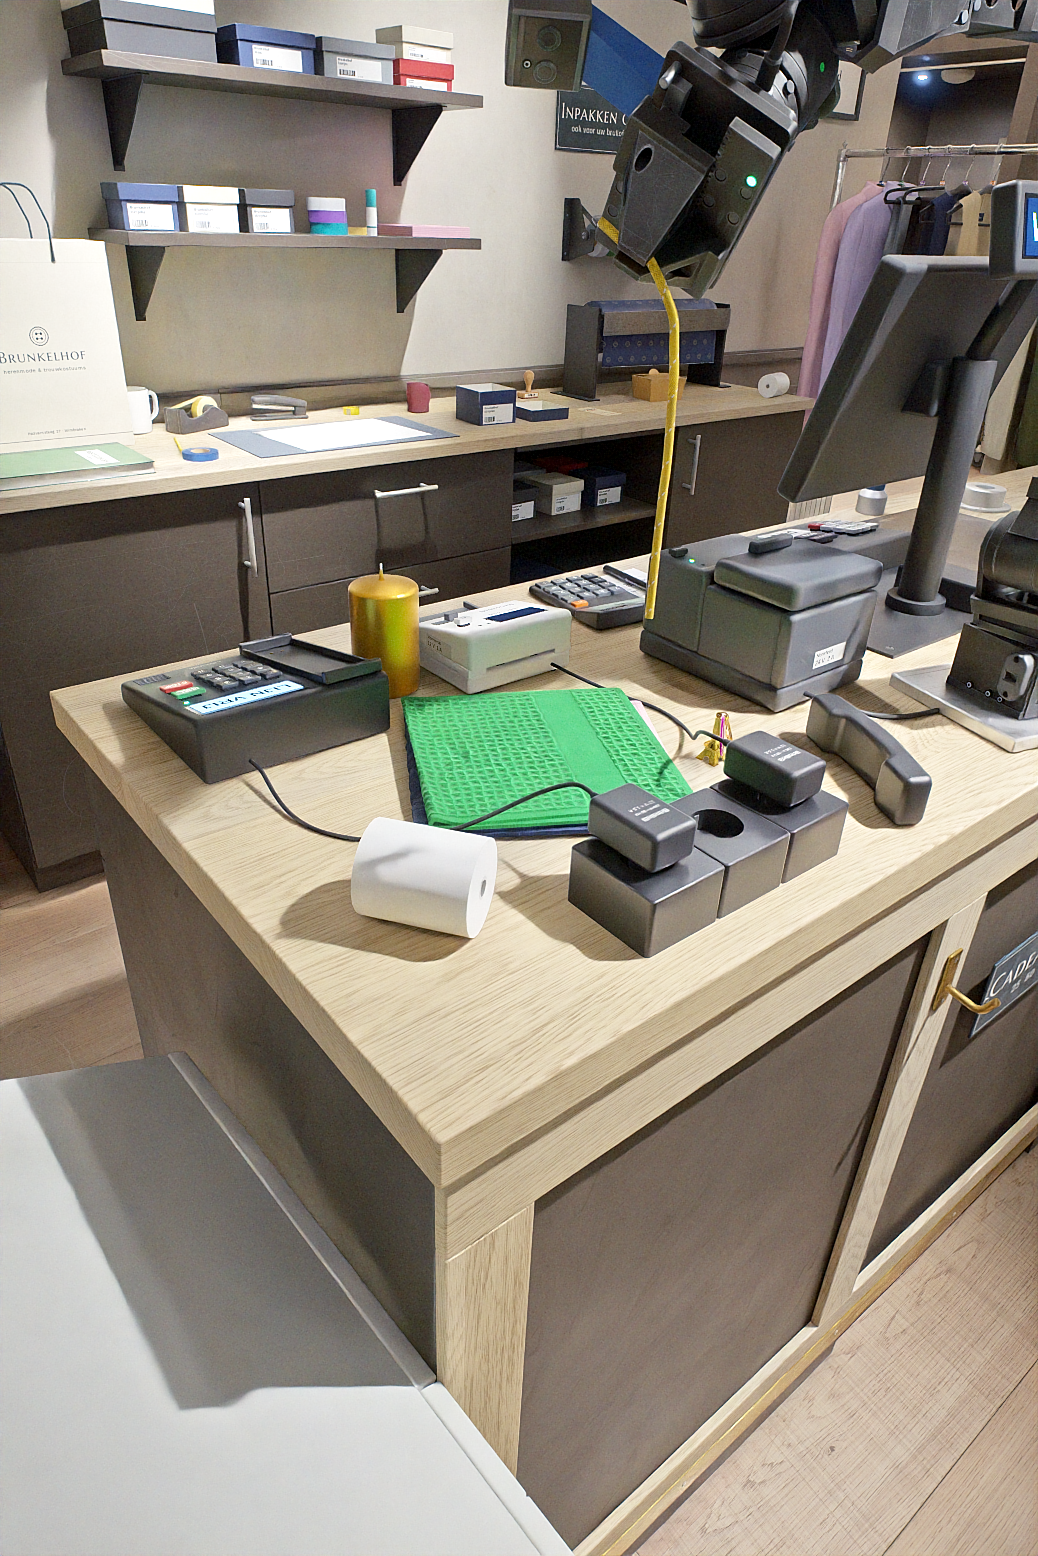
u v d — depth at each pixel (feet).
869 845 2.538
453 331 9.252
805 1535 3.878
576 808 2.532
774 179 10.978
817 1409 4.293
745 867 2.223
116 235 6.678
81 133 6.818
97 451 6.604
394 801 2.651
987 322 3.526
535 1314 2.361
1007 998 3.806
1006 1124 4.994
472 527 8.160
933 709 3.230
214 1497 1.743
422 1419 2.032
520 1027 1.928
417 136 7.951
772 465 10.277
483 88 8.471
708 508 9.922
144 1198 2.345
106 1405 1.835
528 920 2.222
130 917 3.346
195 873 2.408
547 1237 2.234
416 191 8.475
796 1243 3.452
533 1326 2.381
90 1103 2.593
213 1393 1.930
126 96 6.593
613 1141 2.149
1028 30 1.946
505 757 2.757
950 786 2.822
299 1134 2.467
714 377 10.641
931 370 3.640
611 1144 2.148
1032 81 18.325
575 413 8.941
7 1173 2.277
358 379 8.818
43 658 6.413
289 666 2.978
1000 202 3.105
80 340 6.696
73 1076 2.671
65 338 6.635
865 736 2.790
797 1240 3.445
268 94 7.309
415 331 9.009
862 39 1.651
